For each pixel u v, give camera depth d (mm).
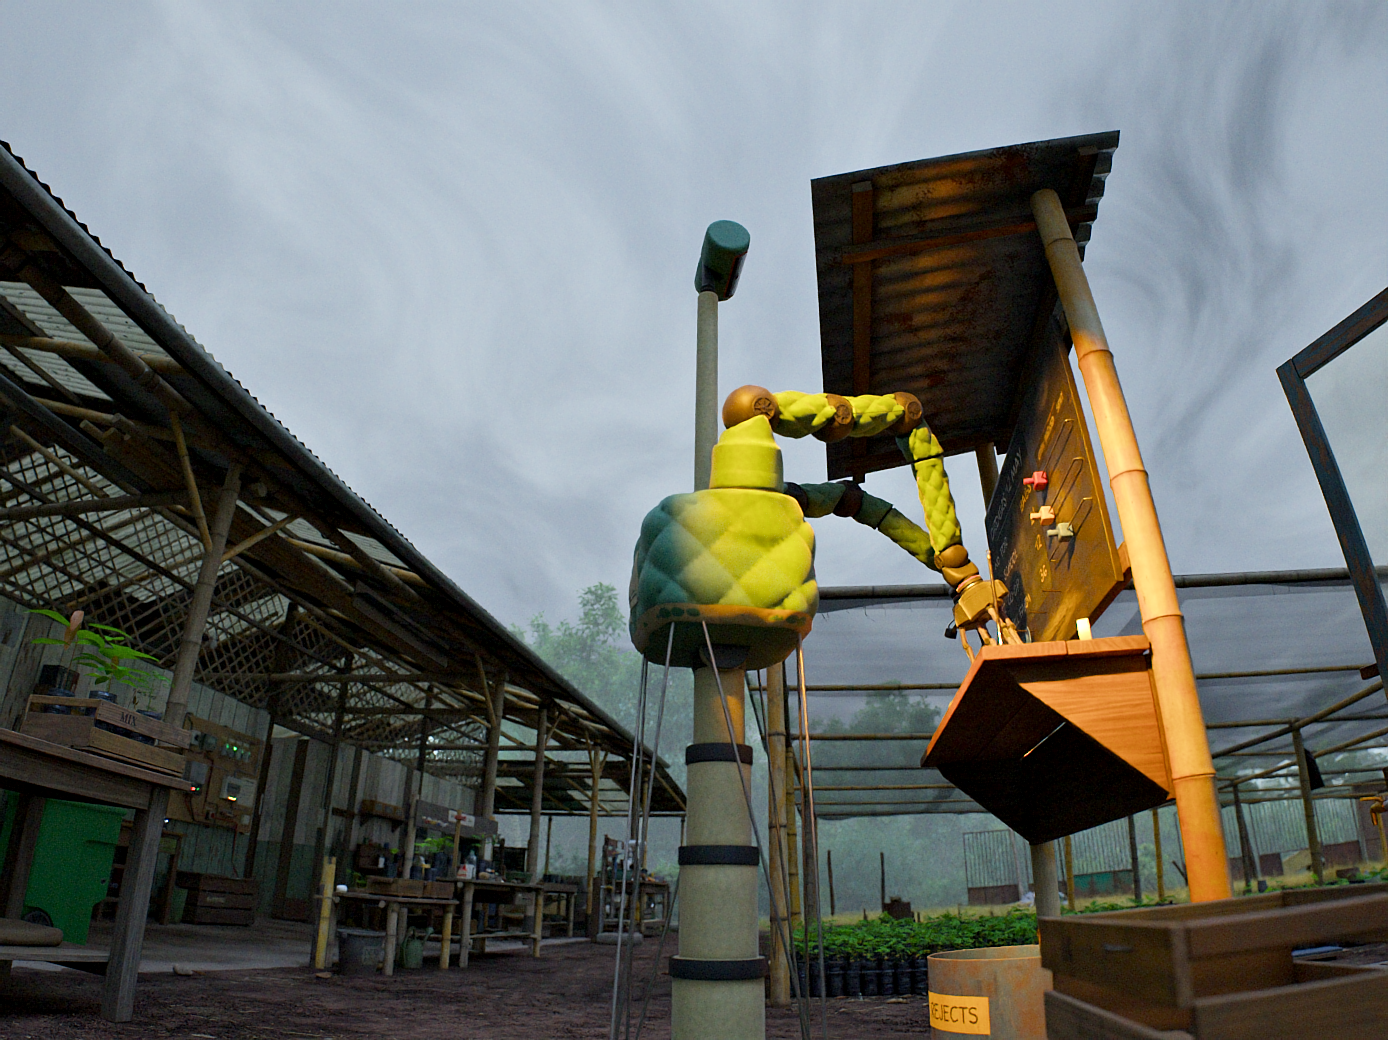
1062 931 789
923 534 2039
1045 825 1906
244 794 7336
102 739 2101
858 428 1682
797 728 7966
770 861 3898
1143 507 1328
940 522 1756
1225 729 7942
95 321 3197
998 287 2049
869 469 2809
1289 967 806
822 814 14549
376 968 4346
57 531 6695
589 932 9776
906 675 5980
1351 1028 454
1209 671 5896
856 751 8816
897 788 11394
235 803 7188
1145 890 19323
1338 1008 462
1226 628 4854
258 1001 2759
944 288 2033
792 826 7800
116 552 7245
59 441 5513
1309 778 7376
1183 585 4197
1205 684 6180
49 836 3422
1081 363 1513
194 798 6643
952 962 1438
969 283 2025
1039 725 1758
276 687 8119
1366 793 13622
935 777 10405
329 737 9001
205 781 6819
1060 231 1642
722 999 1205
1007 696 1496
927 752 2073
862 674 5993
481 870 6244
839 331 2134
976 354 2310
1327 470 2134
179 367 3497
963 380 2401
